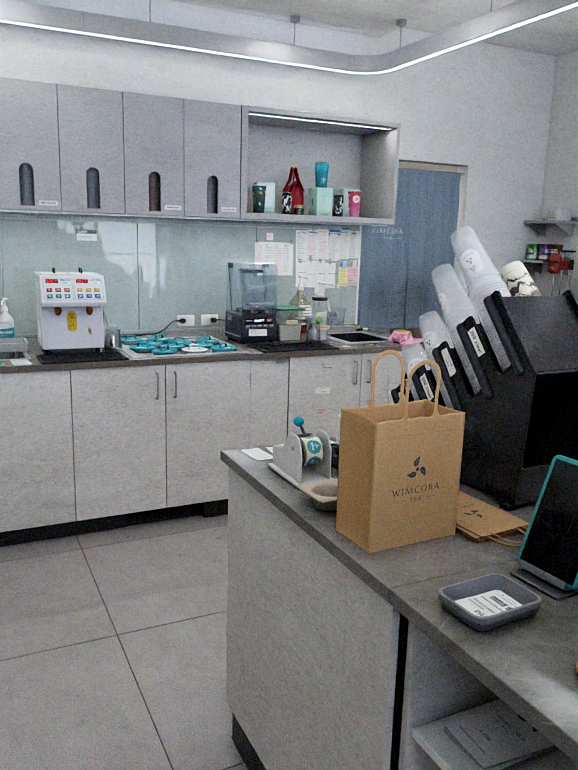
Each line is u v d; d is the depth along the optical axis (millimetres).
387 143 4415
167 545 3441
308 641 1586
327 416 3971
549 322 1638
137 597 2943
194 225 4297
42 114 3426
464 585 1210
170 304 4331
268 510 1747
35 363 3236
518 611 1130
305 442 1732
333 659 1480
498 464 1640
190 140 3767
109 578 3098
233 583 2020
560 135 5281
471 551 1399
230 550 2024
